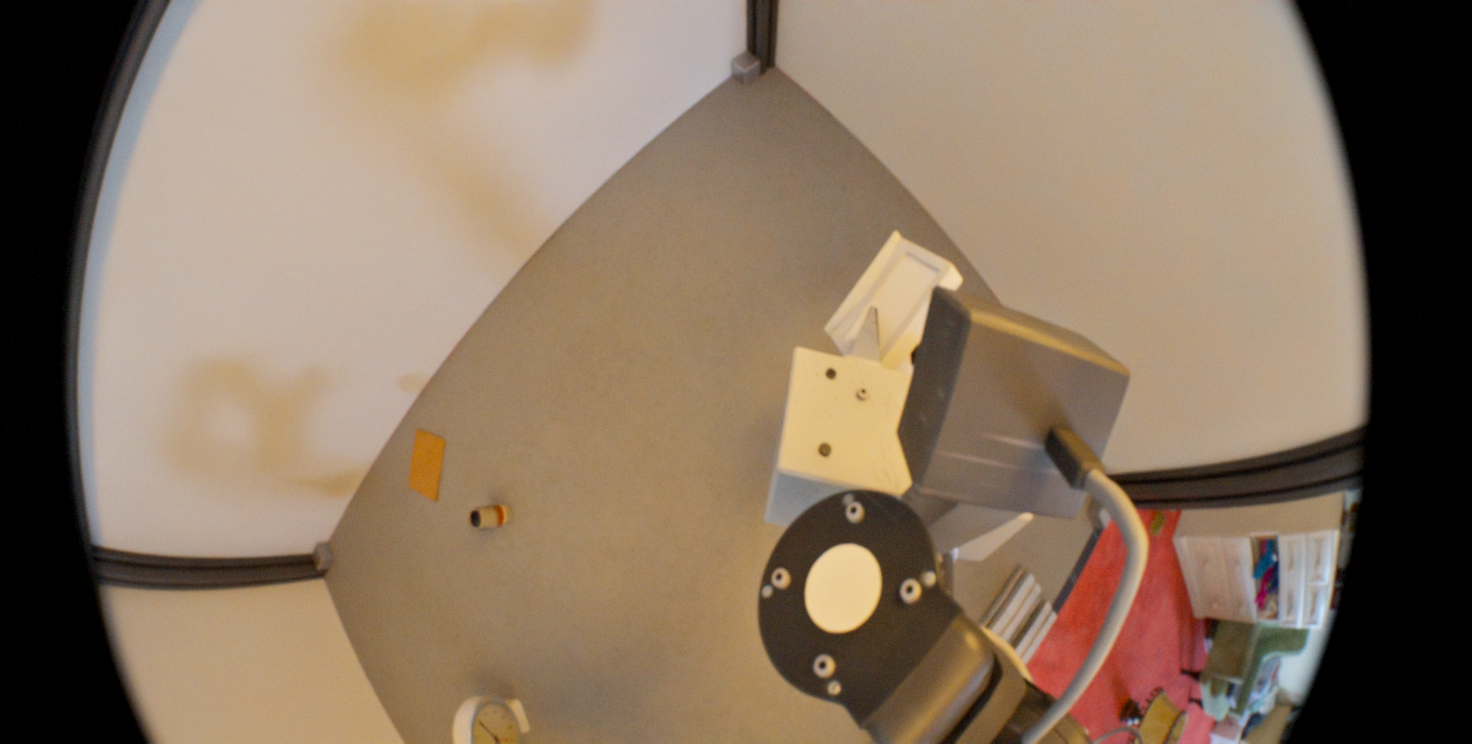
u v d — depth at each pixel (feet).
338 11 0.565
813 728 1.546
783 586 0.385
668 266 2.000
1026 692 0.297
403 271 1.416
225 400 0.782
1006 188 1.411
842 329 1.017
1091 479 0.224
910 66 1.446
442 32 0.910
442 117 1.134
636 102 1.857
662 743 1.572
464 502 1.847
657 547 1.761
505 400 1.932
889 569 0.335
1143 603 3.376
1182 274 0.750
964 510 0.358
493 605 1.740
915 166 1.841
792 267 1.959
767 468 1.796
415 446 1.907
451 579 1.773
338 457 1.618
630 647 1.678
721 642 1.662
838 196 2.016
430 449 1.897
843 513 0.400
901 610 0.305
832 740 1.524
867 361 0.760
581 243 2.059
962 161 1.549
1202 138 0.458
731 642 1.660
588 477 1.837
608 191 2.107
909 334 0.793
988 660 0.247
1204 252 0.616
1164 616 3.211
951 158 1.597
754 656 1.640
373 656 1.685
